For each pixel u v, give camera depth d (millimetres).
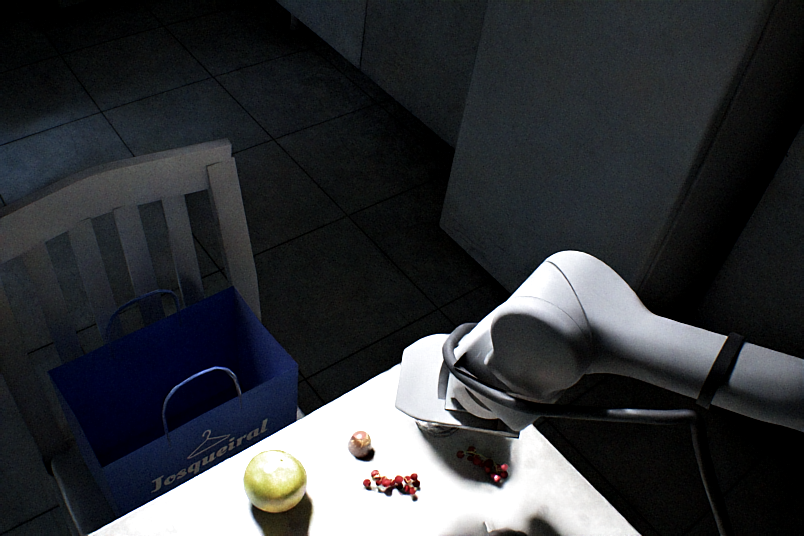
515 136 1713
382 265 2035
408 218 2175
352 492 820
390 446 866
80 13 2761
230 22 2817
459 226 2023
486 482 847
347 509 805
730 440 1763
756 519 1615
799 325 1633
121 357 984
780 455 1745
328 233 2095
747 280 1709
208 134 2333
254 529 775
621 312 444
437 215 2198
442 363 686
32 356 1695
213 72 2572
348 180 2258
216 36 2737
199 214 2086
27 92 2385
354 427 878
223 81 2540
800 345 1649
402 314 1926
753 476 1696
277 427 1039
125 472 866
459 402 637
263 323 1852
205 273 1941
